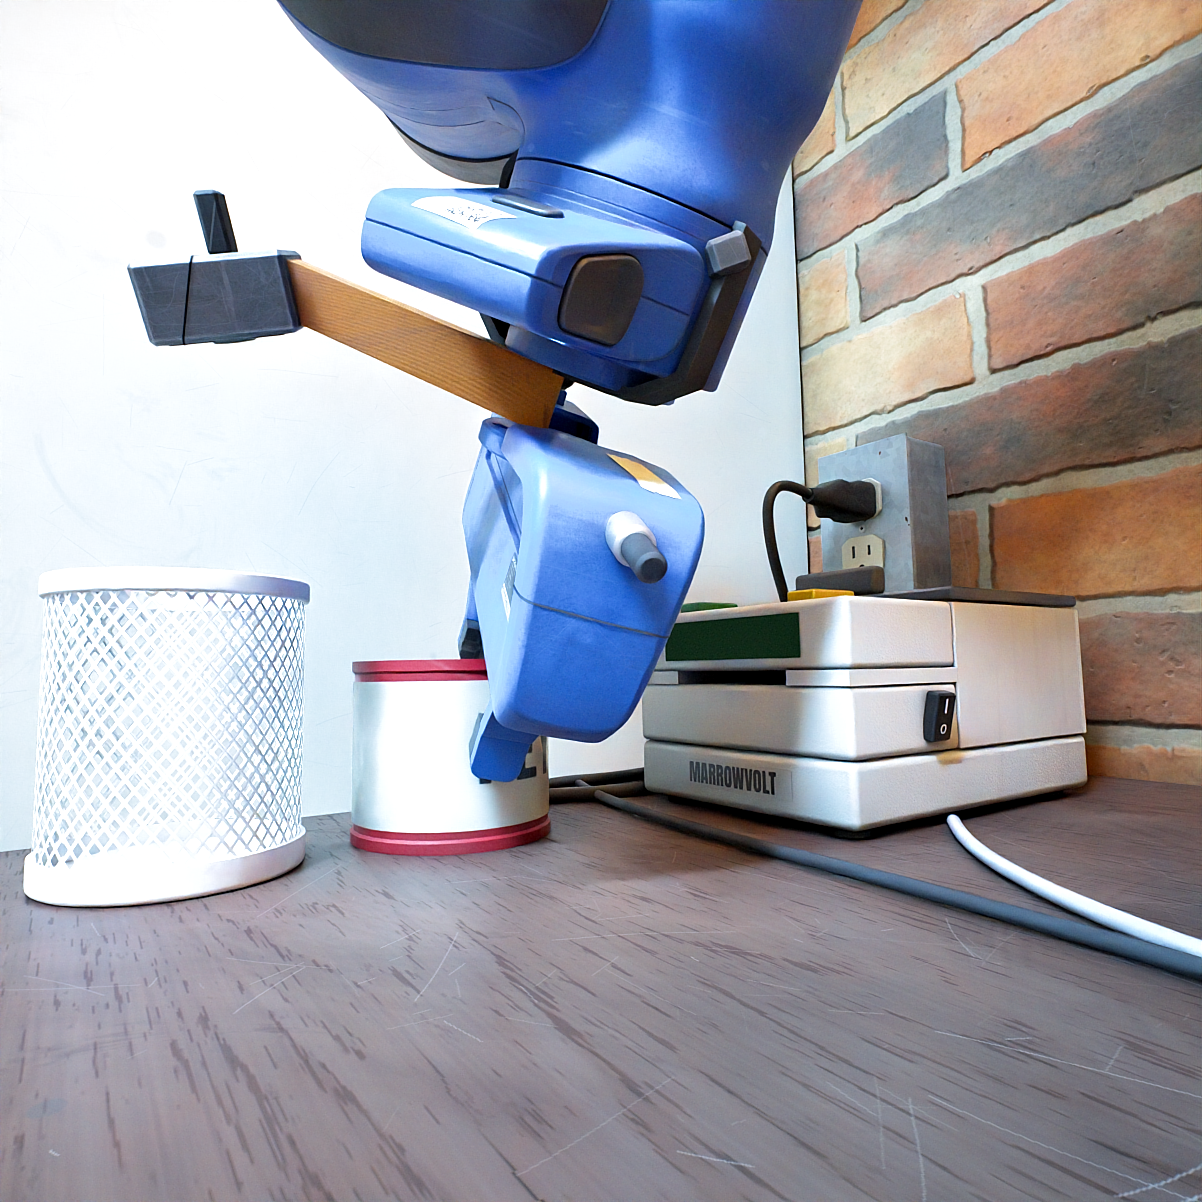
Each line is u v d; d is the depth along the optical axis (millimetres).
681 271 221
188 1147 108
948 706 309
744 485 598
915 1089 120
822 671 298
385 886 239
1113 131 460
